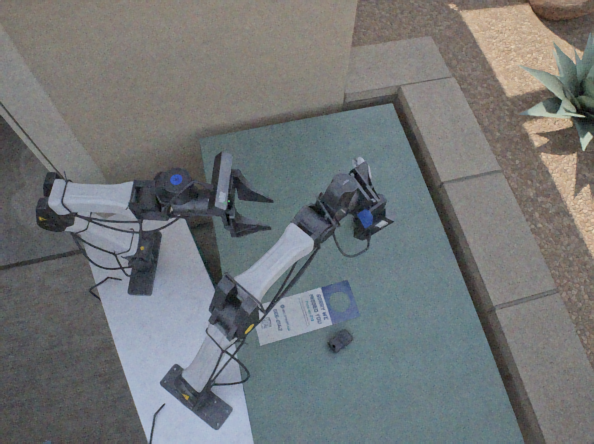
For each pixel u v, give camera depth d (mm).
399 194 1396
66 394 1803
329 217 981
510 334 1186
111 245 1155
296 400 1140
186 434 1140
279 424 1115
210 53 1236
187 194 899
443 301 1254
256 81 1377
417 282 1277
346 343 1181
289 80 1407
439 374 1170
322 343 1203
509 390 1215
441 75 1568
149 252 1219
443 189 1380
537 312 1212
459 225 1324
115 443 1729
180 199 902
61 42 1082
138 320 1264
